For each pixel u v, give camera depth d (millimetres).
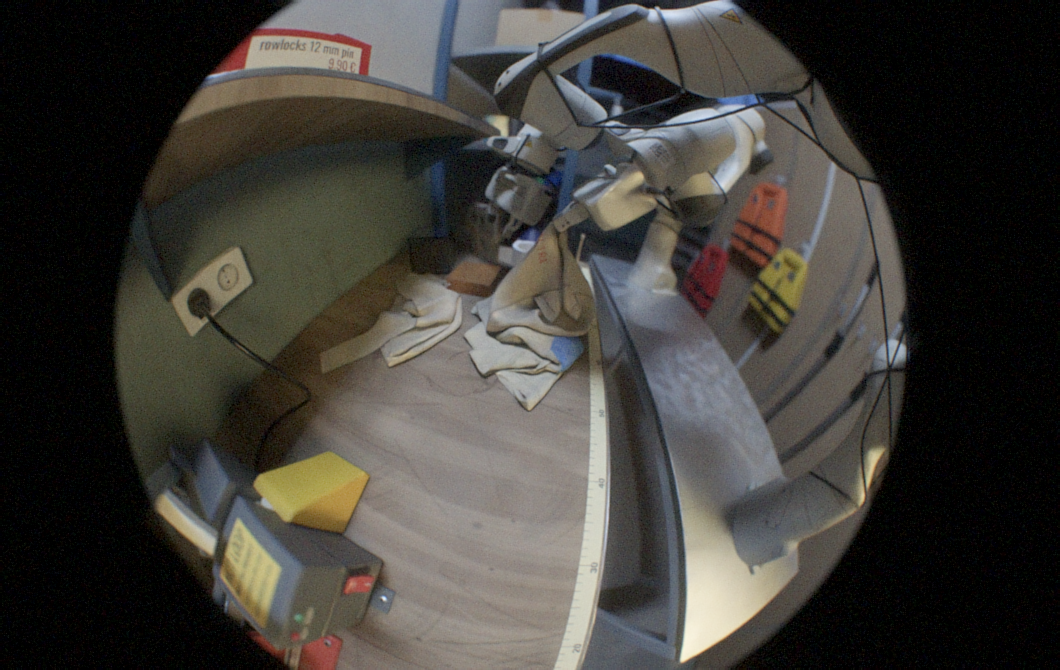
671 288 742
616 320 613
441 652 63
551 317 357
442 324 382
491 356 338
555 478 224
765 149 190
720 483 235
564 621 100
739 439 294
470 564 147
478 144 587
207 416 128
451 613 102
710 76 59
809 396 389
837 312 266
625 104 2402
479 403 292
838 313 260
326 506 123
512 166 397
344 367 304
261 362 145
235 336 196
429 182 671
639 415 1286
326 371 290
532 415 285
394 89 137
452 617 99
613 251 3744
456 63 414
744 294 931
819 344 371
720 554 141
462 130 372
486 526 179
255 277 221
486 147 591
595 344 401
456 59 384
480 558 153
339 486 146
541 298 369
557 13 217
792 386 505
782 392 562
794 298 496
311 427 220
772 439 544
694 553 158
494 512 191
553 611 110
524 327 344
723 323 1120
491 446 249
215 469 50
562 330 358
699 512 207
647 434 1181
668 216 607
